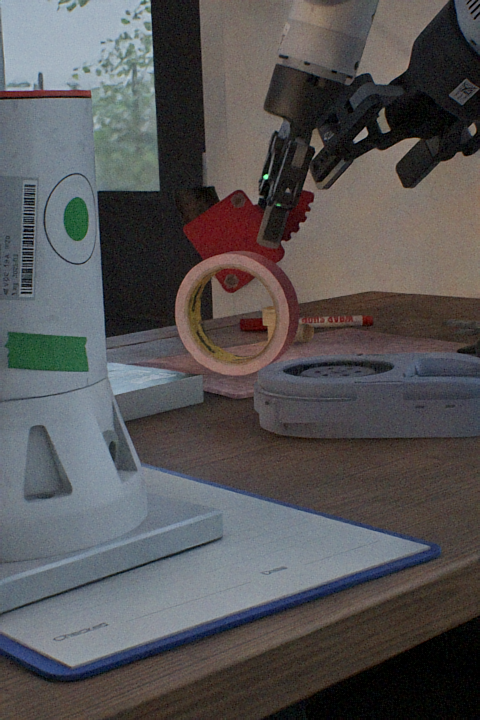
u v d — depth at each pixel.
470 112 0.890
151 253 2.112
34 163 0.617
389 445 0.898
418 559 0.656
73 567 0.625
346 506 0.760
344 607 0.602
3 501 0.620
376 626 0.613
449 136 0.952
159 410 1.031
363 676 1.665
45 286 0.628
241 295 1.961
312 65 1.278
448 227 1.685
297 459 0.871
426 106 0.914
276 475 0.834
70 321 0.640
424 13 1.663
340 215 1.807
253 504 0.757
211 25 1.924
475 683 1.636
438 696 1.603
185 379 1.048
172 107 2.029
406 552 0.662
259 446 0.911
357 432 0.920
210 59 1.935
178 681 0.530
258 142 1.893
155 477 0.824
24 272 0.621
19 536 0.621
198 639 0.571
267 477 0.830
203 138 1.992
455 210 1.674
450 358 0.995
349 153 0.935
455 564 0.655
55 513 0.627
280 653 0.568
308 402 0.919
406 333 1.364
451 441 0.902
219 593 0.615
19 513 0.621
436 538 0.696
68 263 0.636
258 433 0.949
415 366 0.990
